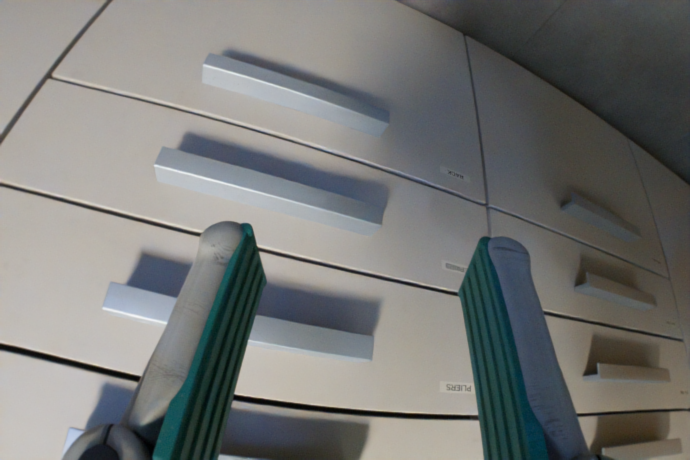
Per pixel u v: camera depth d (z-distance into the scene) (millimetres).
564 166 531
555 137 555
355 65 423
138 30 324
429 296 338
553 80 736
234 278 80
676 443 377
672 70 634
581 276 445
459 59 526
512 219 427
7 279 206
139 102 296
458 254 371
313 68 394
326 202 304
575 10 571
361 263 324
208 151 306
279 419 249
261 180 288
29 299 208
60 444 186
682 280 591
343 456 255
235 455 227
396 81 441
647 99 719
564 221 473
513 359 65
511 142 490
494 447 66
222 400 73
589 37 616
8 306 201
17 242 216
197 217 281
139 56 313
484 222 404
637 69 654
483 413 76
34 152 242
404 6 531
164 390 58
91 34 301
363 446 263
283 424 248
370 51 446
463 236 383
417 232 361
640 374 392
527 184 467
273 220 306
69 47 290
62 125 259
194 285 75
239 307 83
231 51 359
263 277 101
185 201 282
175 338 66
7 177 227
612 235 521
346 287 309
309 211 304
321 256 311
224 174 277
